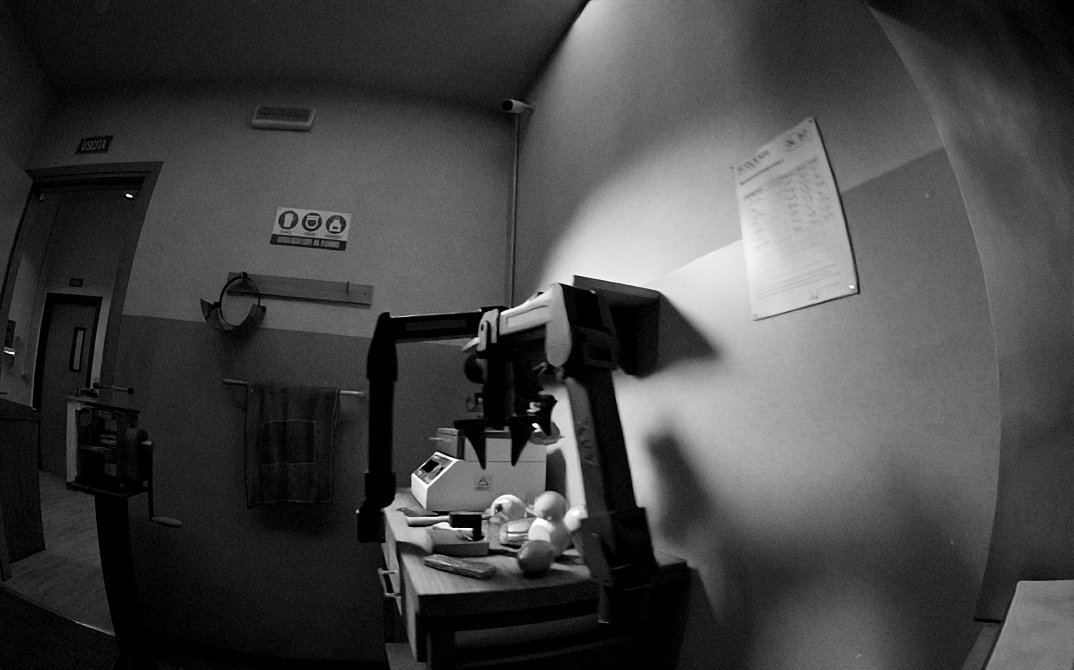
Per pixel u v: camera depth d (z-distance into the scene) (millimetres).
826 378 519
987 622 191
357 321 1716
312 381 1620
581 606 659
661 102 924
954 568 268
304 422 1516
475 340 1502
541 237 1594
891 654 305
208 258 1526
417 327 887
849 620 390
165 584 1243
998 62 182
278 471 1448
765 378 632
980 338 290
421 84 1883
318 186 1731
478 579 639
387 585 1468
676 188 878
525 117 1899
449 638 575
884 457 409
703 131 788
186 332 1458
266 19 1310
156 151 1464
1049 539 146
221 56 1457
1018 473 214
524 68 1775
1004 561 200
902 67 342
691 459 778
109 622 1130
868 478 427
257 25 1331
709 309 773
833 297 511
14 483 1231
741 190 691
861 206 460
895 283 413
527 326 701
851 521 438
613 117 1142
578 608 656
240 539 1413
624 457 535
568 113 1442
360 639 1498
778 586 528
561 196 1453
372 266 1768
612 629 445
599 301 633
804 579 486
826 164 509
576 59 1399
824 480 497
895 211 405
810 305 555
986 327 281
